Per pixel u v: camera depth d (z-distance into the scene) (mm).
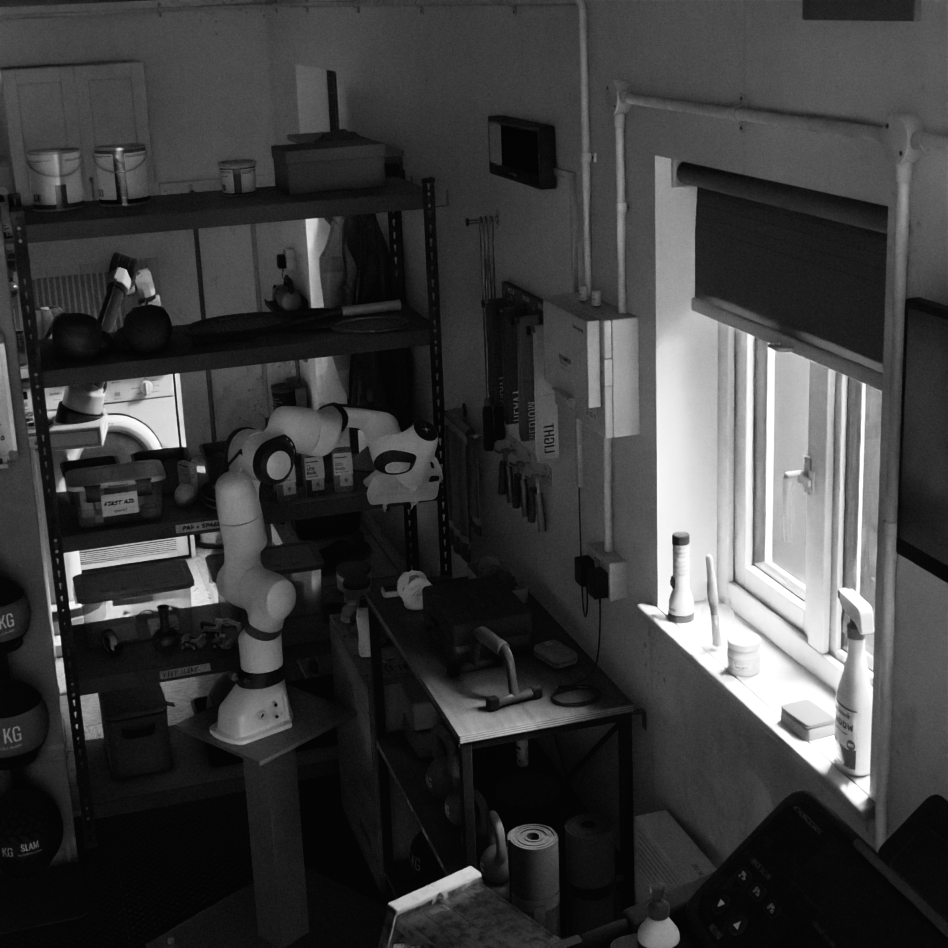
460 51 4245
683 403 3214
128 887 4460
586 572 3547
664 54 2962
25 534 4315
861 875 2001
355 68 5494
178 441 6920
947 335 1936
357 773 4502
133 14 6965
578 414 3427
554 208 3658
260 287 7442
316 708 4050
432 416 5003
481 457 4505
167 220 4293
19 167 6684
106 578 4858
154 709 4762
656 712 3396
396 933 2858
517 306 3880
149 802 4702
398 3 4732
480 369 4411
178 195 4675
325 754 4890
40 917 4314
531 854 3284
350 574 5034
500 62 3922
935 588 2265
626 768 3446
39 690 4437
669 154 2993
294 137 5578
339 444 7051
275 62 7028
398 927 2847
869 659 2844
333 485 4727
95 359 4406
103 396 6084
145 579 4828
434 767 3848
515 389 3915
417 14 4624
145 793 4701
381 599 4055
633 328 3237
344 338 4528
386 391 5230
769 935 2037
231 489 3769
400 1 4709
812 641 2947
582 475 3683
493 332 3990
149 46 7019
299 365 7173
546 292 3783
